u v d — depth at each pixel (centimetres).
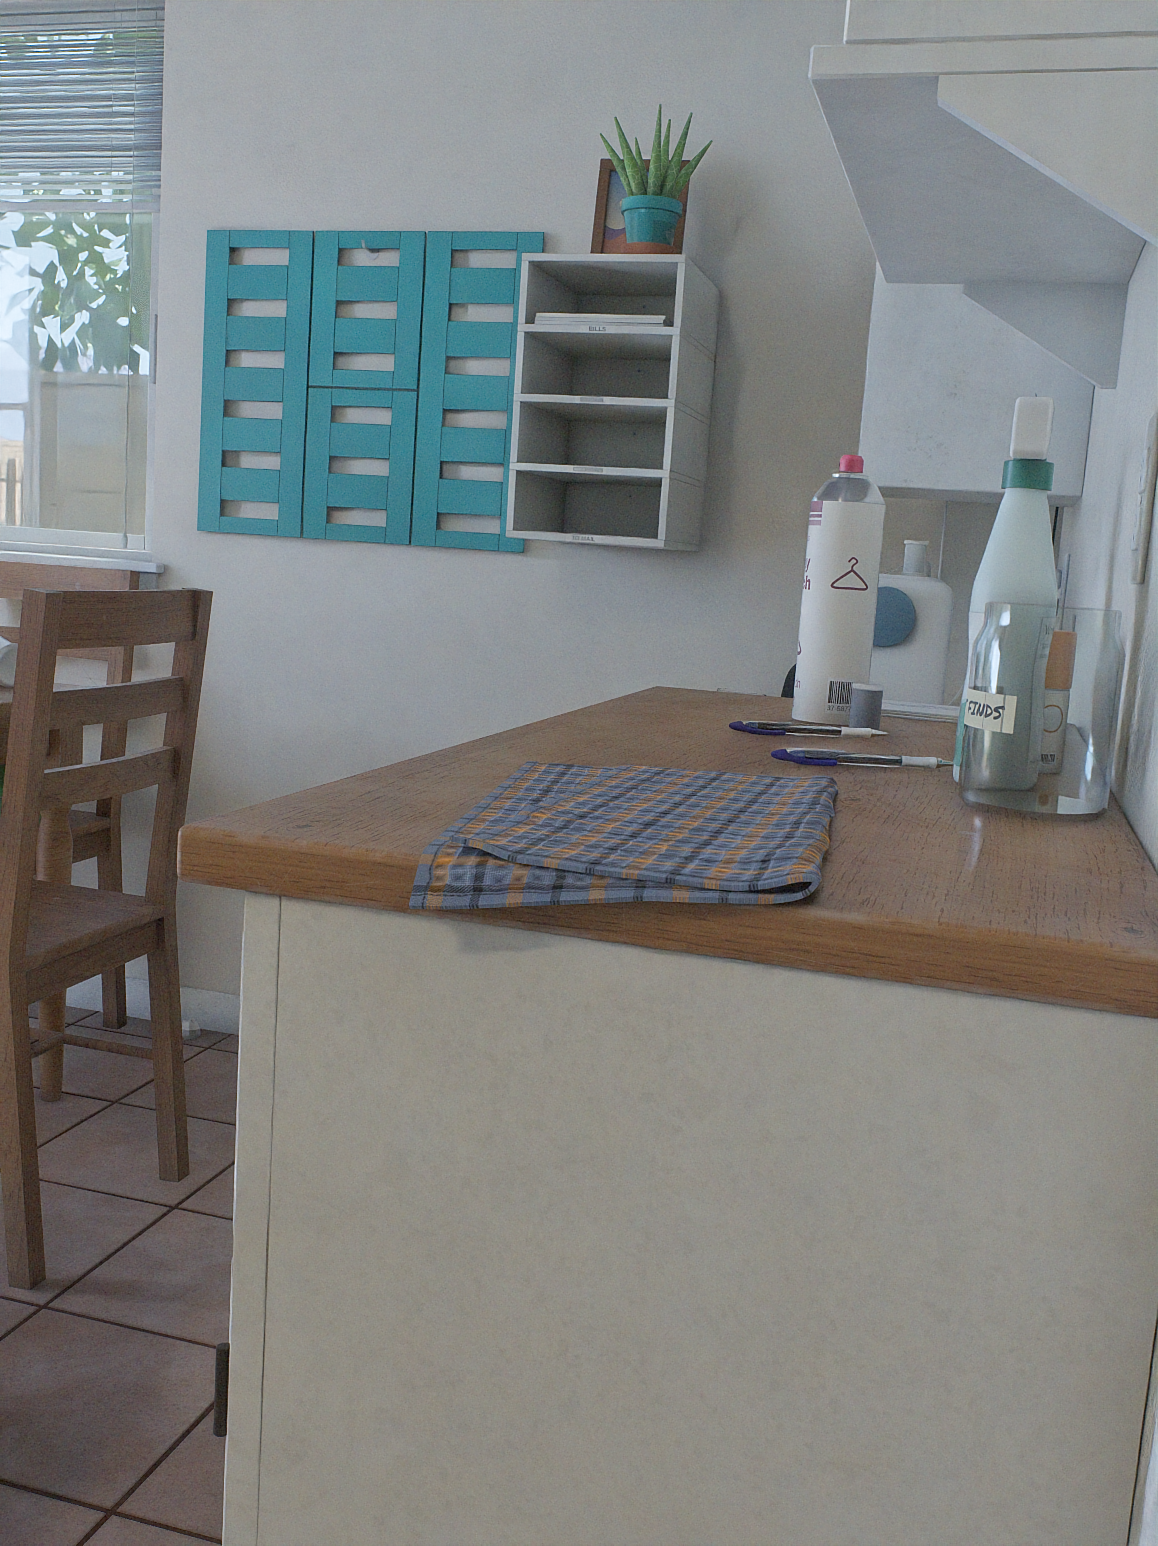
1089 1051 57.6
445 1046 65.4
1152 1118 57.2
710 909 60.5
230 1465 71.4
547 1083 64.2
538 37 259.8
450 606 277.6
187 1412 171.1
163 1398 173.5
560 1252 65.0
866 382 194.2
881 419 194.3
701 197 255.3
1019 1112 58.6
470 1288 66.5
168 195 283.4
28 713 184.5
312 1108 67.6
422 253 268.7
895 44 88.0
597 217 251.1
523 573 272.8
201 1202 224.8
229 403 285.2
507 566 273.5
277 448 281.1
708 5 251.0
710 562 262.7
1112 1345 58.7
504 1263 65.9
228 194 279.9
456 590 276.9
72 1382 175.5
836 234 249.8
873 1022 59.8
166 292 286.0
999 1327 59.9
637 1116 63.2
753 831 72.5
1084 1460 59.6
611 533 266.3
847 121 97.6
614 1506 65.8
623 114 257.3
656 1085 62.8
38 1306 192.3
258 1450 70.8
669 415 231.7
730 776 91.1
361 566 281.7
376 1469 69.1
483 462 270.0
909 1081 59.7
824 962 59.5
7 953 189.9
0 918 189.5
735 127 252.3
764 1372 63.0
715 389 258.7
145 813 301.8
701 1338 63.6
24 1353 180.9
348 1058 66.8
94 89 289.3
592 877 61.6
